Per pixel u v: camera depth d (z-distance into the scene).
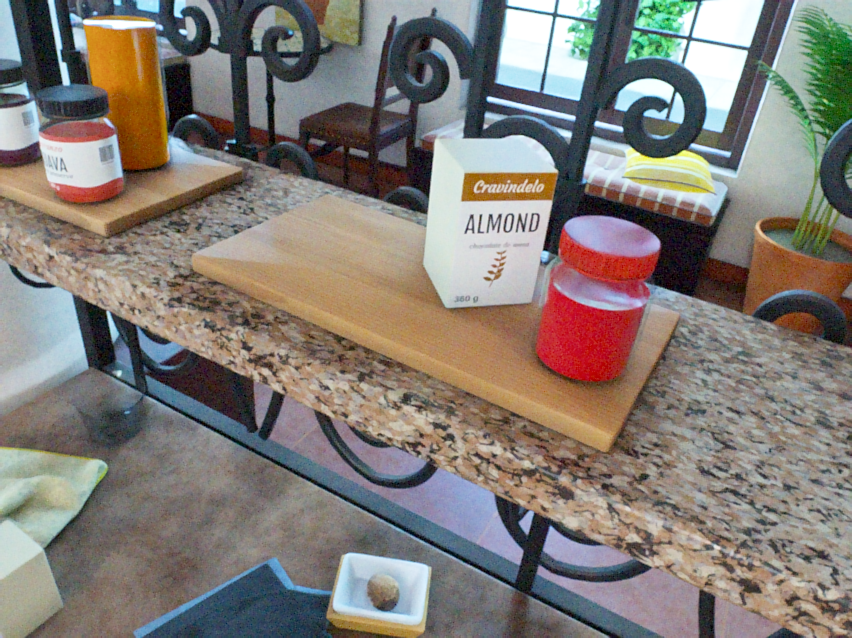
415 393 0.463
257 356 0.505
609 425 0.427
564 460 0.419
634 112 0.595
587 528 0.416
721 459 0.433
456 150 0.507
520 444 0.428
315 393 0.490
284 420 2.072
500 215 0.496
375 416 0.468
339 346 0.502
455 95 3.429
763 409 0.483
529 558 0.883
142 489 1.015
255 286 0.541
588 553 1.741
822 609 0.357
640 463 0.423
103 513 0.970
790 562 0.365
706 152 3.046
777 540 0.378
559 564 0.905
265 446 1.132
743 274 3.092
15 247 0.617
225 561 0.921
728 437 0.452
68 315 1.388
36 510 0.940
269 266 0.564
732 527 0.384
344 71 3.693
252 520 0.985
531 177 0.485
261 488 1.039
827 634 0.362
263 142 4.199
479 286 0.527
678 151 0.592
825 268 2.450
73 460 1.048
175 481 1.035
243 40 0.776
